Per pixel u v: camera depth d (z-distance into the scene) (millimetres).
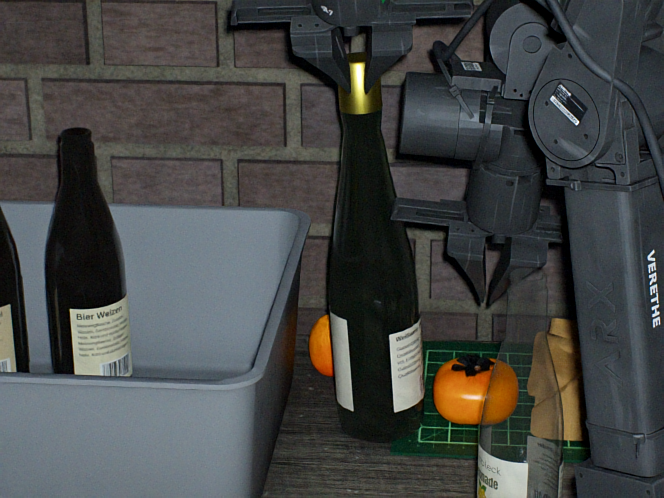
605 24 856
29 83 1516
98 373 1343
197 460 1130
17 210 1434
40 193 1550
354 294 1285
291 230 1409
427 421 1369
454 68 1162
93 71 1504
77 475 1146
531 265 1231
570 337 1393
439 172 1500
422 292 1557
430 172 1501
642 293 918
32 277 1453
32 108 1525
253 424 1136
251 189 1527
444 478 1284
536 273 1532
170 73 1497
